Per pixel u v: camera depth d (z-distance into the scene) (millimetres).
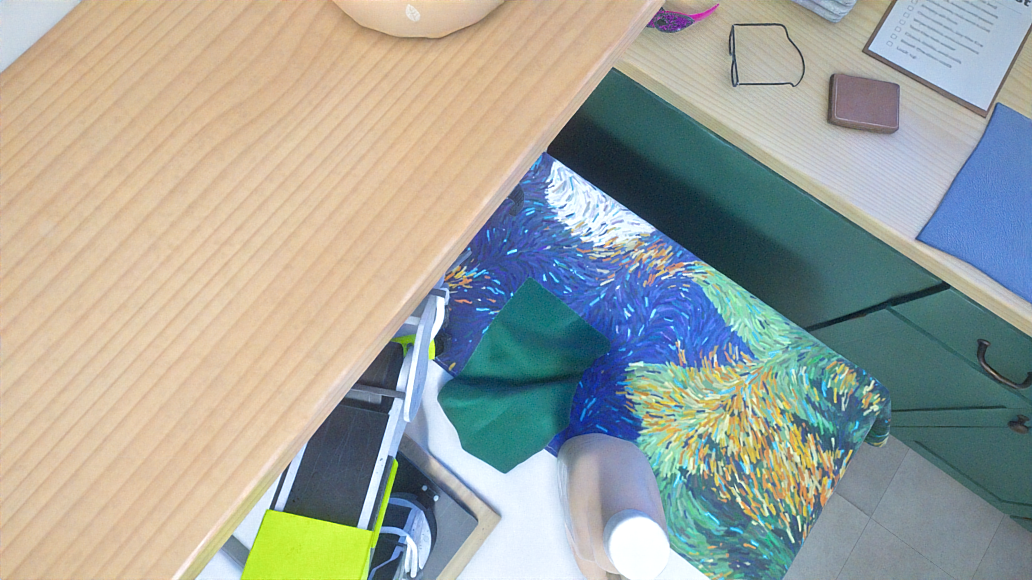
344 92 327
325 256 303
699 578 738
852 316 1254
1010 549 1652
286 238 305
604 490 561
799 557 1645
